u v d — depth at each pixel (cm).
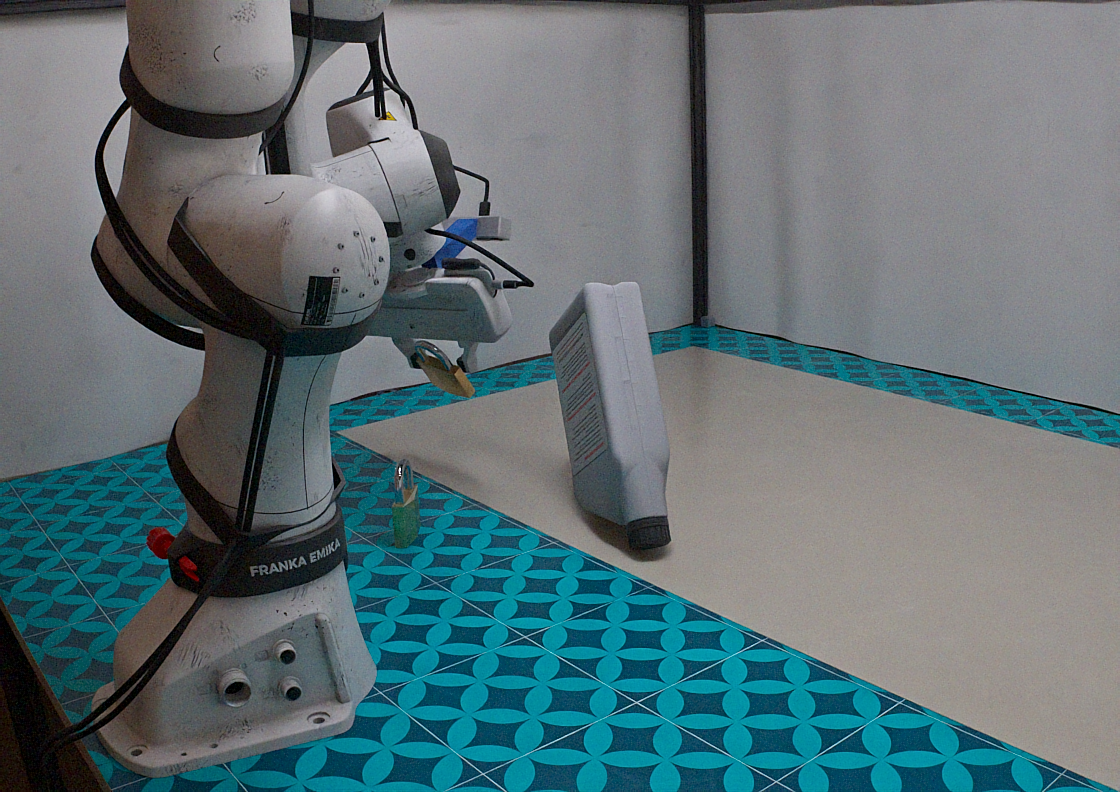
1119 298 137.5
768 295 189.4
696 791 68.3
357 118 103.2
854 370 166.4
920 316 164.6
